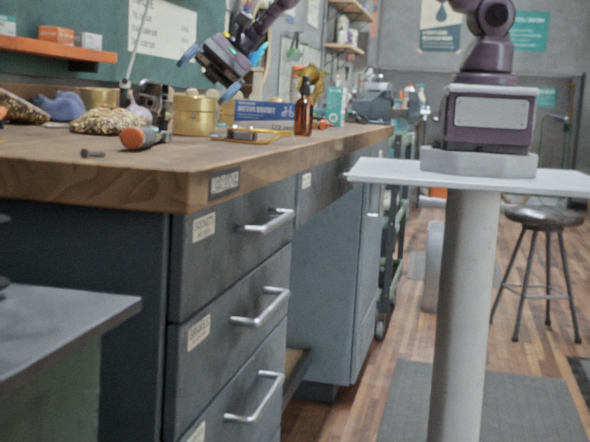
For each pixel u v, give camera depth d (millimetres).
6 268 867
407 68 8749
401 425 2502
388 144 3291
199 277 901
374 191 2724
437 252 3863
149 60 2476
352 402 2676
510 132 1574
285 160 1202
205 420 974
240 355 1115
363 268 2587
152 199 793
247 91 2265
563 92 8444
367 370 3003
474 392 1706
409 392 2791
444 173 1607
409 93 2864
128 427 860
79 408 631
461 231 1661
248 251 1108
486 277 1676
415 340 3425
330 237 2573
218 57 1566
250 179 1009
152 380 849
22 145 951
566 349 3443
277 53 4226
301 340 2634
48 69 1890
